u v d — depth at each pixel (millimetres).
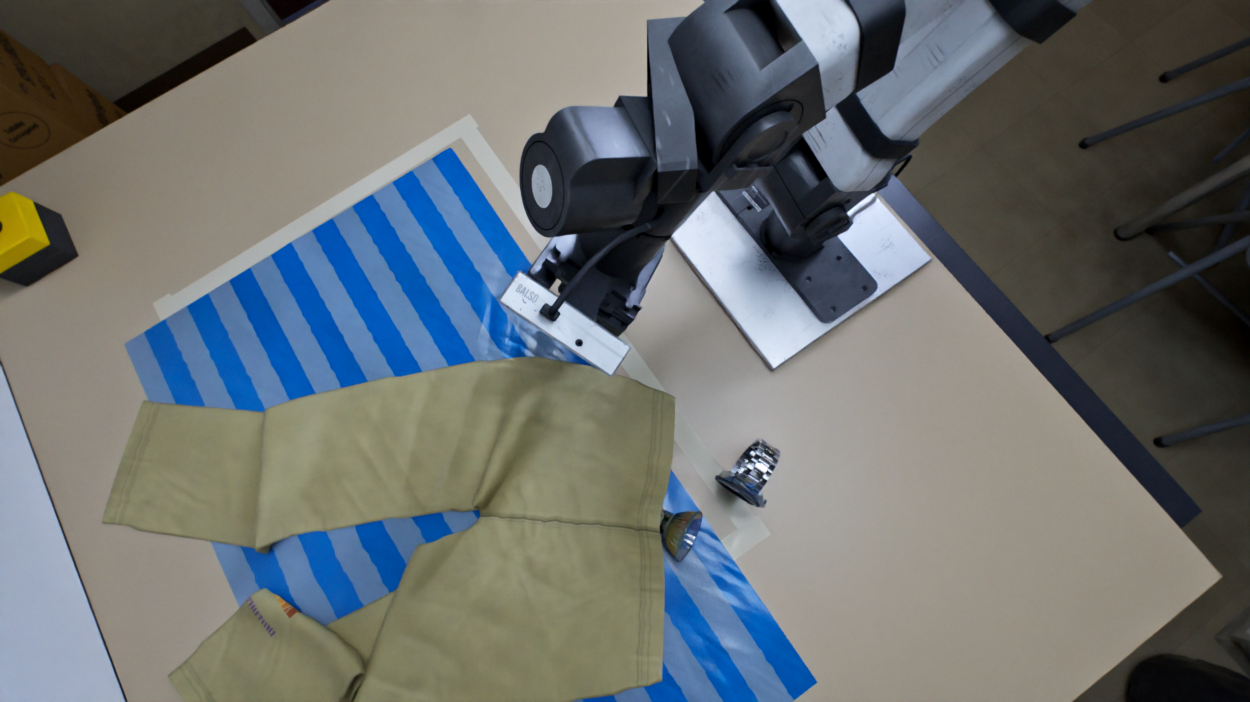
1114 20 1648
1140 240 1477
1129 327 1421
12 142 1214
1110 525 510
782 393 555
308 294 605
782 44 306
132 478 563
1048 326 1432
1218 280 1440
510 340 581
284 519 540
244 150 657
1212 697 1059
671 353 570
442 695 500
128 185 653
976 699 481
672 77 290
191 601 533
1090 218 1499
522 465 542
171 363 594
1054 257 1477
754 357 565
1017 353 553
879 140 389
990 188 1535
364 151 648
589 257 402
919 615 499
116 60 1550
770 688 490
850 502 526
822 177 440
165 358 595
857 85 286
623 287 409
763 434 546
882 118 386
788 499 529
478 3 693
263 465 541
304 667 506
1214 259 1082
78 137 1290
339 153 649
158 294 616
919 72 360
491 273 601
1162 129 1553
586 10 682
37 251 598
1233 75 1584
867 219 585
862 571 511
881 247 576
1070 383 546
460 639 510
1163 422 1360
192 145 662
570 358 573
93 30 1465
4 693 436
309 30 696
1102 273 1460
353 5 702
